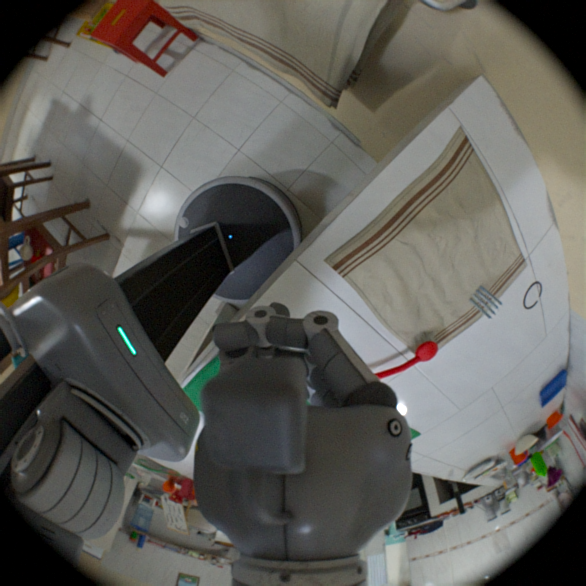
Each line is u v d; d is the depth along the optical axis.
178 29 0.577
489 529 1.034
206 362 0.413
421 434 0.509
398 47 0.243
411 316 0.342
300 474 0.061
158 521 1.663
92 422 0.188
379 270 0.312
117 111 0.896
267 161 1.054
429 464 0.628
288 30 0.263
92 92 0.803
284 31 0.273
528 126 0.166
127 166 1.062
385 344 0.369
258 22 0.270
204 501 0.071
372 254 0.303
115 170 1.069
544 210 0.235
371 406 0.087
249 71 0.834
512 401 0.461
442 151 0.232
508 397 0.449
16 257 1.393
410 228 0.283
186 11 0.297
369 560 1.878
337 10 0.149
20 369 0.182
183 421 0.242
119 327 0.188
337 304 0.341
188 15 0.319
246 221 0.938
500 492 1.252
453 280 0.310
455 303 0.327
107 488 0.133
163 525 1.655
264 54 0.425
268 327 0.150
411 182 0.256
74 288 0.156
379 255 0.303
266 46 0.374
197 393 0.455
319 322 0.143
